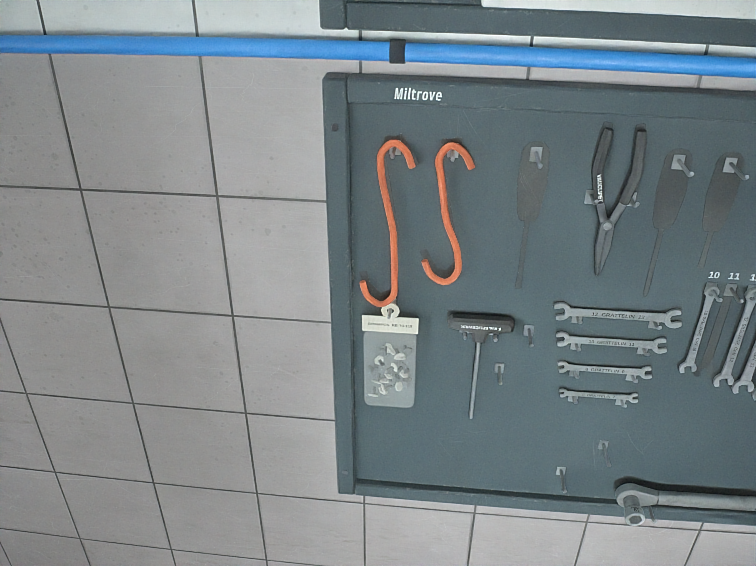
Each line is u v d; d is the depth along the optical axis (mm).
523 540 1242
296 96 845
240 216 944
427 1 754
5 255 1024
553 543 1238
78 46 798
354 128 843
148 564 1412
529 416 1060
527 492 1151
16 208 976
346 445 1116
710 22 720
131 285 1028
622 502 1099
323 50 772
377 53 767
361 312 989
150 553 1390
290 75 832
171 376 1118
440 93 794
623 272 909
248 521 1297
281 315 1027
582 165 836
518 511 1201
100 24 822
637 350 972
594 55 745
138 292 1033
